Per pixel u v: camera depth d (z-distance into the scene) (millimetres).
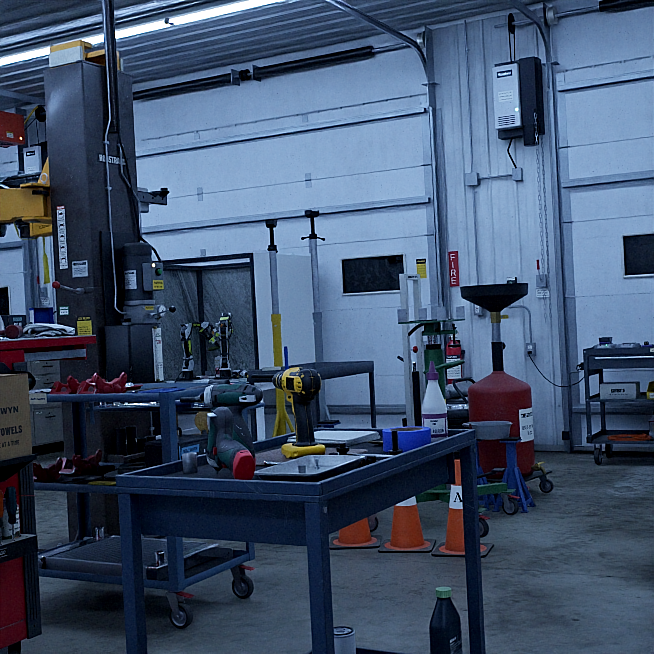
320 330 7337
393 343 8891
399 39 8100
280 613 4102
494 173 8474
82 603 4406
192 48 9052
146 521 2112
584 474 7074
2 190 5488
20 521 3307
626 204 7890
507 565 4681
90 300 5427
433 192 8683
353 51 8902
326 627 1856
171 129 10043
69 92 5449
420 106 8688
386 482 2213
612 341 7976
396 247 8847
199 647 3724
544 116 8254
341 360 9146
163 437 3915
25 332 3572
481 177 8497
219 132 9701
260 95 9531
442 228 8688
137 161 10191
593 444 8074
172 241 10015
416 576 4569
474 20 8492
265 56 9464
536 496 6346
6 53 8817
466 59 8521
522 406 6255
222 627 3954
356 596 4293
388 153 8853
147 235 10157
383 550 5054
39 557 4346
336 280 9144
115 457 5421
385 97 8910
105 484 4147
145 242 5705
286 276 8556
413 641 3667
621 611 3896
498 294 6204
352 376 9099
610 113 7926
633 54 7878
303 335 8781
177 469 2244
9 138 10359
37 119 10707
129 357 5353
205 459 2337
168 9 7849
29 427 3174
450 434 2587
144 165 10150
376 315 8962
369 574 4647
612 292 7964
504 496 5810
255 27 8514
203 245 9836
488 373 8559
